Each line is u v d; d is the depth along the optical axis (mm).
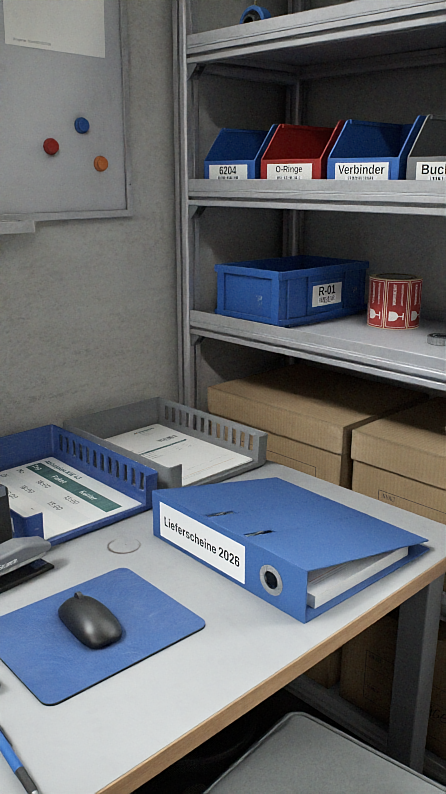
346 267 1580
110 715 754
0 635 880
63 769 683
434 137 1208
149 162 1514
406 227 1608
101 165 1406
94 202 1427
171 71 1503
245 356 1849
